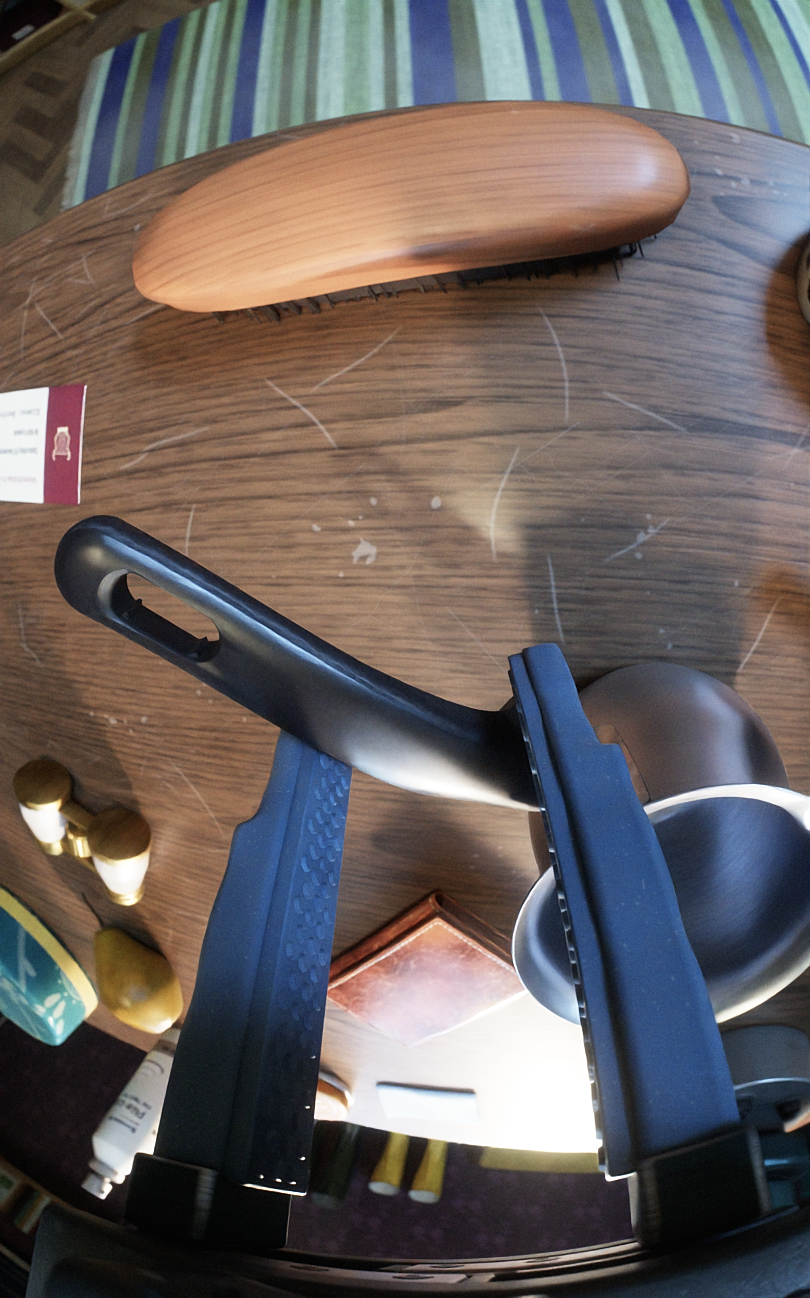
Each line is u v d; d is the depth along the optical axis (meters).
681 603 0.183
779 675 0.180
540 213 0.113
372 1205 1.126
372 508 0.202
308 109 0.806
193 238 0.136
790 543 0.164
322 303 0.179
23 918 0.373
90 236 0.187
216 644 0.098
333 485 0.203
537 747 0.088
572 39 0.596
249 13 0.686
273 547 0.217
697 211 0.131
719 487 0.166
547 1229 0.980
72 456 0.227
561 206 0.110
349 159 0.118
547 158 0.105
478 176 0.112
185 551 0.228
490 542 0.195
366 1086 0.345
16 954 0.347
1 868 0.379
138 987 0.294
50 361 0.214
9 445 0.235
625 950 0.054
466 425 0.183
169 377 0.203
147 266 0.144
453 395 0.181
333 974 0.280
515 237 0.120
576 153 0.102
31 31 0.647
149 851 0.301
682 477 0.169
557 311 0.161
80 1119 1.288
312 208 0.126
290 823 0.092
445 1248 0.956
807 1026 0.230
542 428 0.177
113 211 0.180
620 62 0.598
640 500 0.176
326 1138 1.385
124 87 0.827
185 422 0.209
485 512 0.192
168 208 0.135
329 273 0.138
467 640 0.209
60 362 0.213
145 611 0.096
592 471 0.177
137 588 0.241
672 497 0.172
